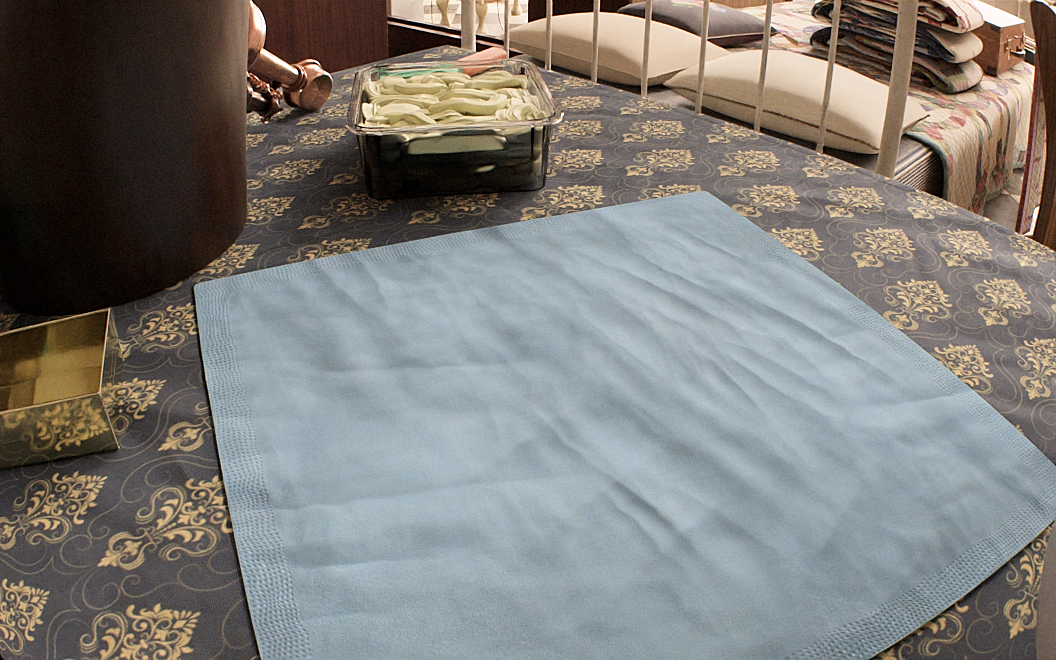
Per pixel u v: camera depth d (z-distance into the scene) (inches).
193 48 12.35
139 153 12.37
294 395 11.55
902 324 13.44
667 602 8.54
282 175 18.62
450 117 17.55
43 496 9.42
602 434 10.96
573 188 17.94
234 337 12.78
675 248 15.52
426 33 98.74
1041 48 50.32
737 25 70.65
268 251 15.38
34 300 13.06
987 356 12.60
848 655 7.75
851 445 10.71
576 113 22.41
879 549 9.05
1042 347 12.82
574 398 11.61
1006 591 8.22
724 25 69.75
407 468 10.33
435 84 19.39
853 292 14.34
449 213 16.79
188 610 8.19
